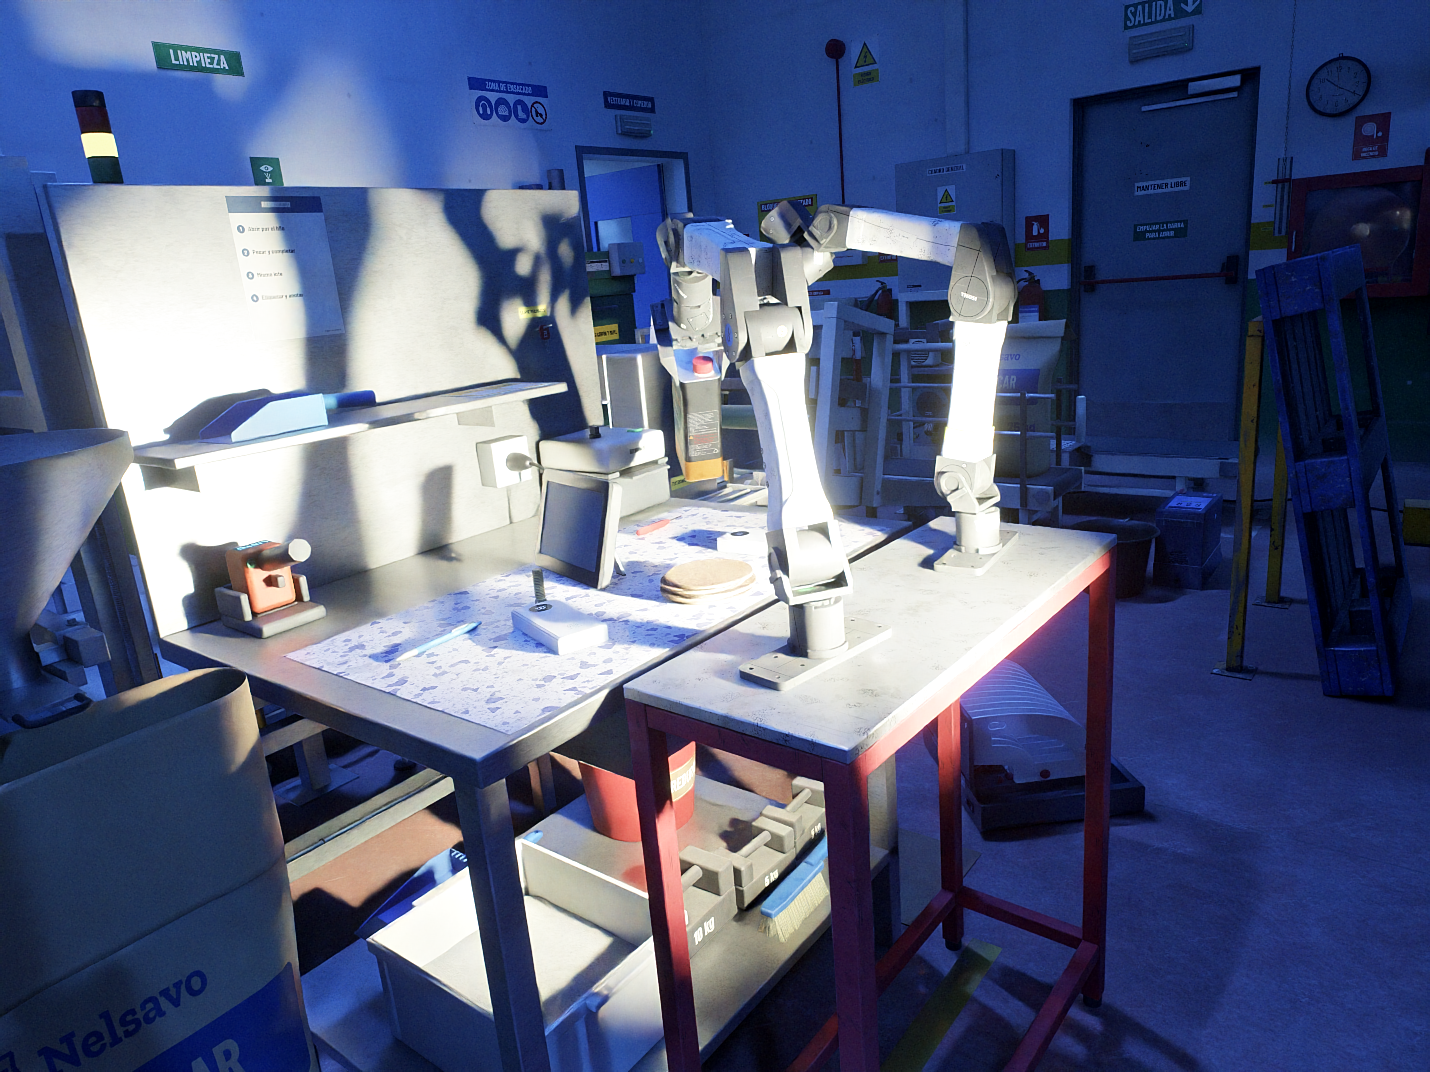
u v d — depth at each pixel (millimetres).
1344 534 3136
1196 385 5776
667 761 1100
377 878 2223
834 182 6752
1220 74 5249
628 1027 1328
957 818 1762
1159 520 3581
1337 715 2581
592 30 6254
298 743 2610
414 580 1551
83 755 938
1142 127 5599
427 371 1682
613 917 1505
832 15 6447
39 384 1339
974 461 1361
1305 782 2286
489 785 956
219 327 1397
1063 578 1295
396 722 1038
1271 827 2127
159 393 1342
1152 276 5670
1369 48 4786
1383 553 3778
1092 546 1414
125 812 974
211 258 1379
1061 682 2912
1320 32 4887
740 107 7059
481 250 1747
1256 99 5203
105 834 960
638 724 1073
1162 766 2408
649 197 7280
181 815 1019
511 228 1796
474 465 1782
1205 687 2802
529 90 5896
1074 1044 1599
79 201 1244
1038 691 2332
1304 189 4920
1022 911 1728
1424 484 4676
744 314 1070
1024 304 5989
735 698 1015
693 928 1543
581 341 1964
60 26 3969
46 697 898
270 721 2759
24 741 1012
